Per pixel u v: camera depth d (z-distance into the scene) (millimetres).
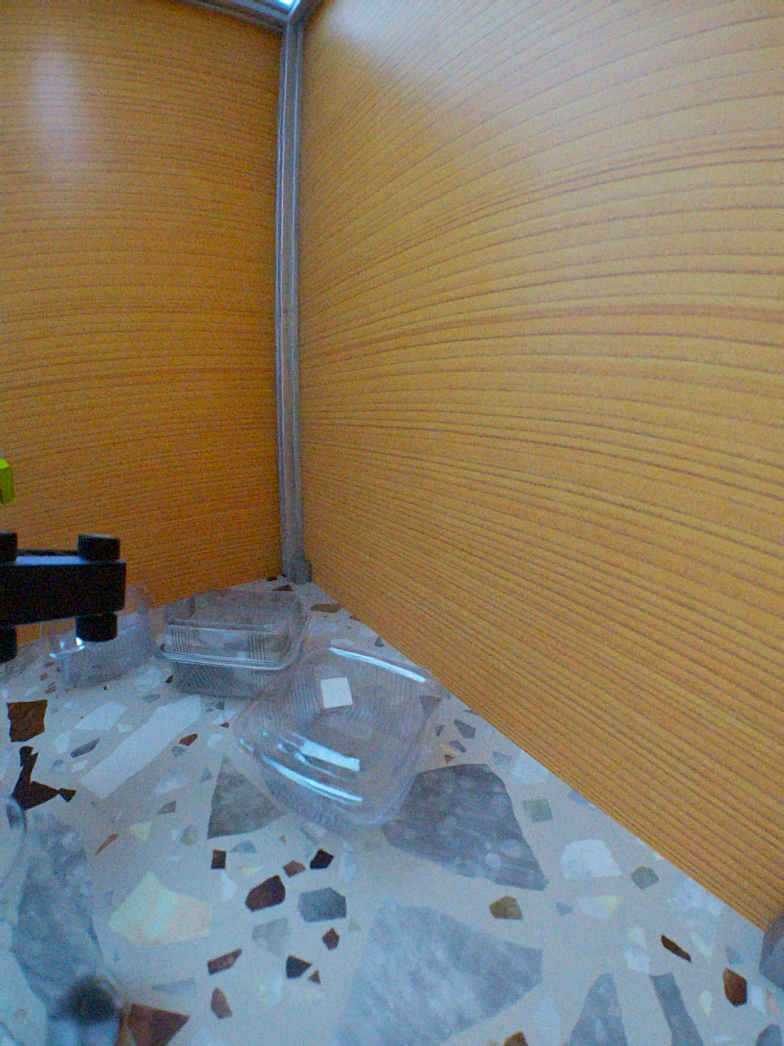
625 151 195
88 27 314
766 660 188
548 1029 177
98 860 259
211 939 226
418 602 518
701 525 219
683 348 205
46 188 381
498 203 300
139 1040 161
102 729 396
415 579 516
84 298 477
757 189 132
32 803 289
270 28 476
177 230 534
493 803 340
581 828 306
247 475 745
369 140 424
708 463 207
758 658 193
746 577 195
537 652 366
